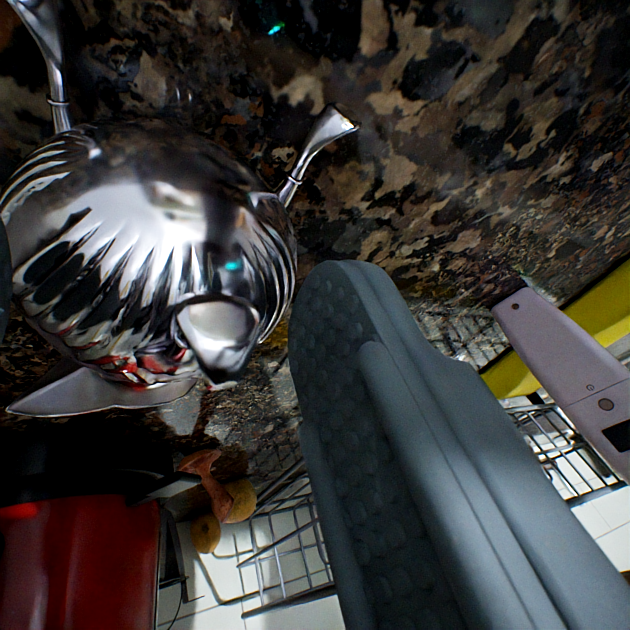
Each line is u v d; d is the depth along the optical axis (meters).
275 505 0.505
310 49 0.096
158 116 0.099
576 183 0.167
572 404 0.193
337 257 0.162
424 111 0.119
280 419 0.295
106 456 0.224
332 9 0.090
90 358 0.066
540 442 0.849
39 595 0.179
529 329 0.218
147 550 0.232
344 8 0.091
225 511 0.273
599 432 0.182
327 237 0.151
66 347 0.068
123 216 0.062
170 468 0.276
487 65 0.112
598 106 0.136
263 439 0.322
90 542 0.202
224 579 0.459
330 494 0.054
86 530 0.204
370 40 0.098
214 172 0.074
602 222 0.198
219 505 0.275
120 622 0.196
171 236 0.063
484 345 0.291
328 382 0.061
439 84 0.113
